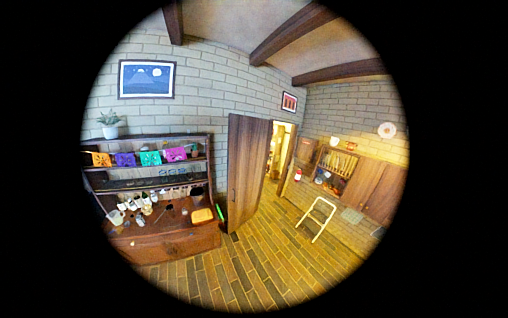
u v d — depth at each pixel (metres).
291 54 0.853
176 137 0.698
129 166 0.524
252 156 1.232
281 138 3.120
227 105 1.065
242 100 1.133
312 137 1.741
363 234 0.802
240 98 1.112
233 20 0.502
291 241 1.278
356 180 0.899
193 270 0.777
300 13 0.343
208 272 0.795
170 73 0.675
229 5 0.368
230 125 0.852
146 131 0.729
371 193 0.715
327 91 1.345
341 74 0.760
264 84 1.204
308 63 0.933
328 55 0.685
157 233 0.583
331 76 0.868
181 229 0.694
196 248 0.892
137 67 0.506
